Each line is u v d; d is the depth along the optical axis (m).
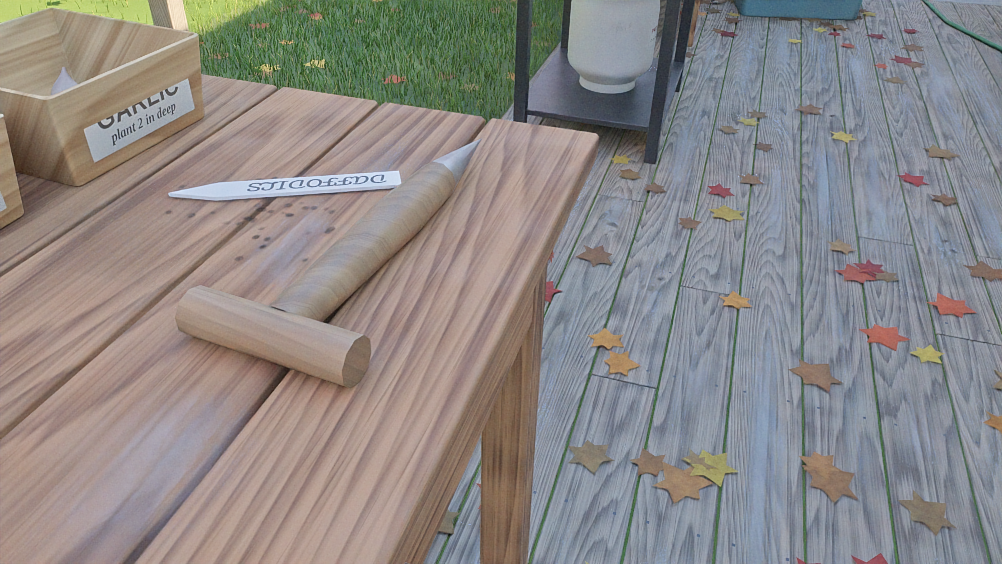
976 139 2.768
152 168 0.549
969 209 2.361
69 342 0.394
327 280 0.402
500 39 3.492
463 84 3.033
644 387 1.692
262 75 3.025
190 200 0.512
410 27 3.591
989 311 1.946
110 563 0.292
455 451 0.360
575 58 2.694
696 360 1.768
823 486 1.478
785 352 1.799
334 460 0.334
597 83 2.730
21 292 0.427
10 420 0.353
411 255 0.465
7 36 0.592
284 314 0.375
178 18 3.033
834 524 1.413
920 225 2.279
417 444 0.343
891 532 1.403
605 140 2.709
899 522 1.420
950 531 1.408
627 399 1.660
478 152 0.580
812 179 2.501
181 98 0.584
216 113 0.625
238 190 0.516
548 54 3.404
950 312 1.930
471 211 0.509
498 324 0.413
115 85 0.523
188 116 0.599
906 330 1.876
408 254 0.466
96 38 0.618
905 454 1.554
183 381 0.372
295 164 0.557
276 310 0.379
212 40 3.441
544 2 4.008
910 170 2.565
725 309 1.927
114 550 0.297
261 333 0.369
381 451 0.339
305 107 0.640
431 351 0.394
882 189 2.454
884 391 1.700
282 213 0.501
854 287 2.017
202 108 0.611
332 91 2.905
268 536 0.303
